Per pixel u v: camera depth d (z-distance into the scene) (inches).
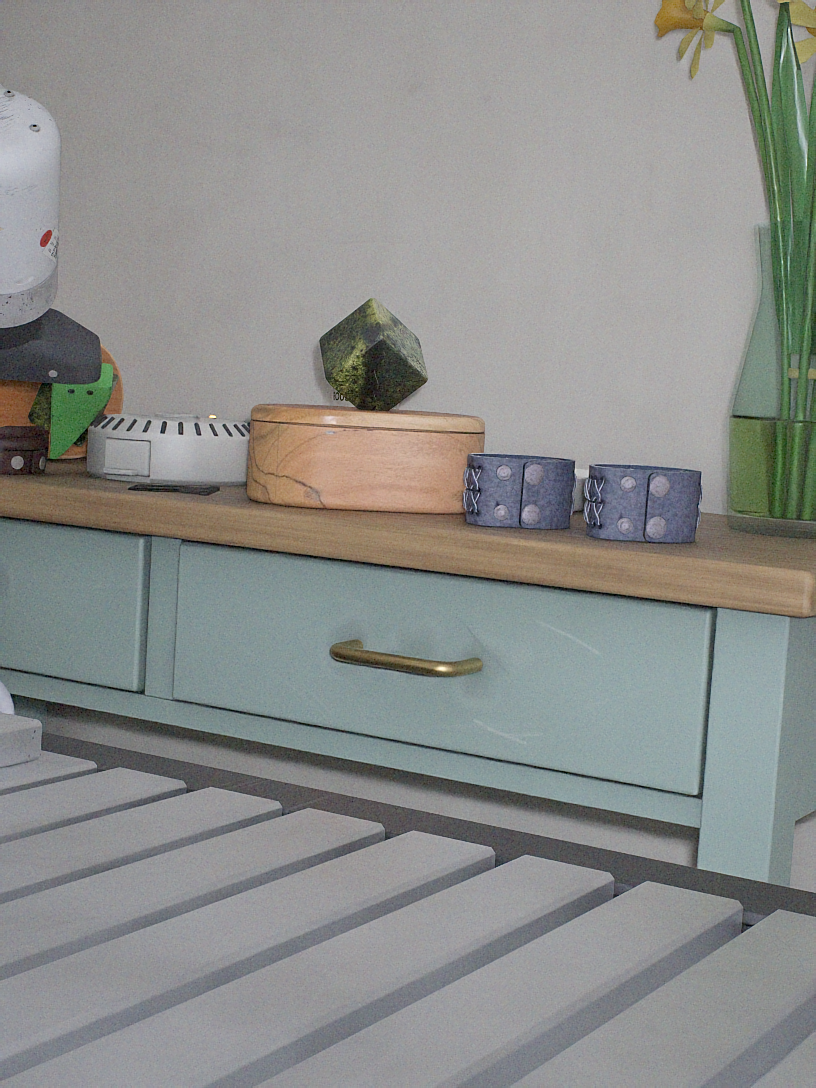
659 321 51.12
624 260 51.58
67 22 61.93
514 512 40.85
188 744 60.88
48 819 19.92
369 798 57.16
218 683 43.41
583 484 46.10
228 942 16.01
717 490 50.49
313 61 56.76
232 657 43.14
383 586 40.79
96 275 61.87
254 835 19.67
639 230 51.29
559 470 40.99
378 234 55.85
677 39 50.38
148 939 15.96
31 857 18.30
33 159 40.05
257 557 42.60
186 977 15.13
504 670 39.28
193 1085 12.91
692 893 18.44
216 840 19.37
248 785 22.46
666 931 17.11
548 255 52.83
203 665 43.62
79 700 46.08
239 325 58.82
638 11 50.94
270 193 57.89
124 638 44.87
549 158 52.65
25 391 54.48
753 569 35.62
